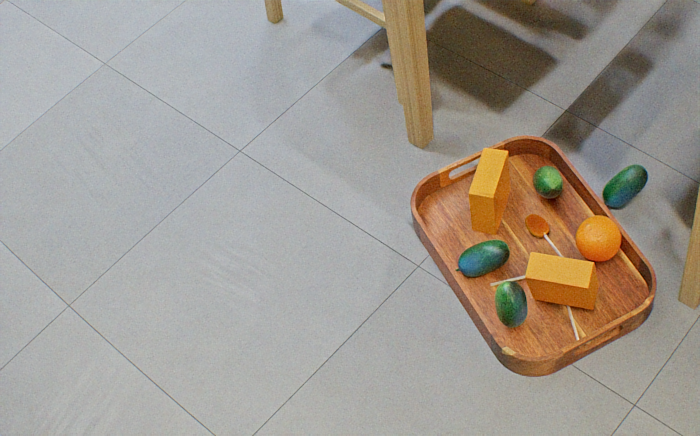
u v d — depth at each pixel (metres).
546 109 1.952
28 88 2.200
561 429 1.538
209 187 1.941
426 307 1.712
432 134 1.928
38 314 1.807
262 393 1.650
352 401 1.620
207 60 2.166
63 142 2.074
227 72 2.134
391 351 1.668
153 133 2.052
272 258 1.817
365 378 1.643
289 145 1.980
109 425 1.645
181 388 1.674
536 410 1.565
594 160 1.859
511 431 1.549
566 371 1.600
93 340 1.756
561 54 2.041
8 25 2.361
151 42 2.232
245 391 1.656
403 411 1.597
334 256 1.802
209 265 1.826
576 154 1.873
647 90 1.951
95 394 1.686
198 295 1.788
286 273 1.793
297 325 1.723
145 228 1.899
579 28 2.082
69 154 2.050
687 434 1.497
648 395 1.550
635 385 1.565
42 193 1.993
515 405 1.576
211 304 1.773
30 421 1.666
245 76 2.118
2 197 2.002
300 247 1.824
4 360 1.752
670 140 1.865
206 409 1.644
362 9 1.913
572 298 1.619
